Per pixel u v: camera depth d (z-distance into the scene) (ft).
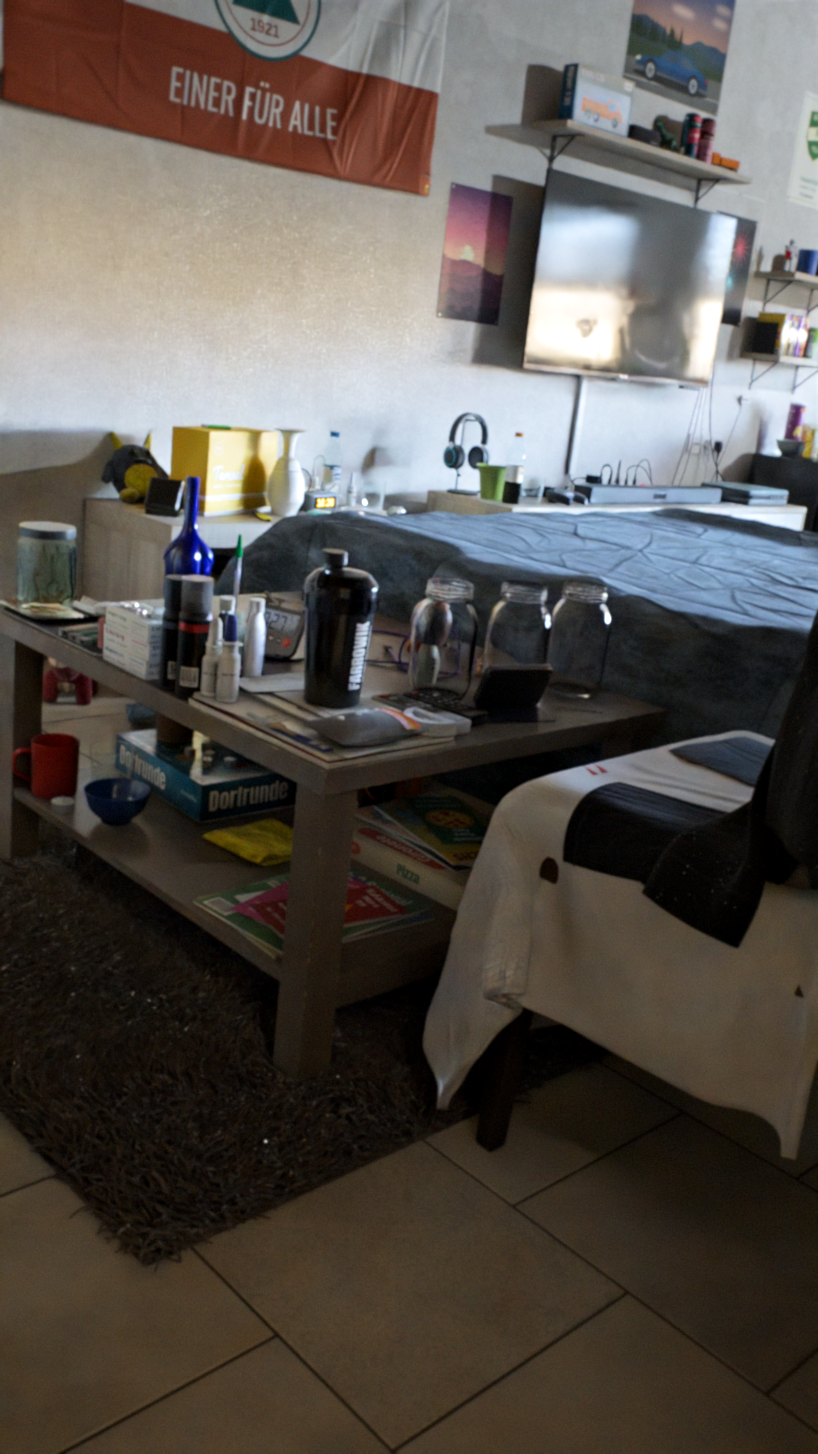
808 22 16.671
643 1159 5.243
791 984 3.959
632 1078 5.838
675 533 10.753
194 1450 3.649
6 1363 3.876
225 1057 5.610
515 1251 4.615
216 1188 4.648
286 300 12.417
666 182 15.677
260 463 11.658
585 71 13.770
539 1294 4.414
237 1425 3.749
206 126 11.310
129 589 11.118
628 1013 4.380
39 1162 4.807
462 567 8.086
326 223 12.478
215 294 11.868
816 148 17.562
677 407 17.104
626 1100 5.656
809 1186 5.196
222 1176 4.819
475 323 14.189
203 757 7.198
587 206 14.343
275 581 9.336
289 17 11.520
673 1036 4.249
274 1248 4.493
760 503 16.621
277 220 12.094
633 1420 3.926
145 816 7.011
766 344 17.475
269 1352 4.031
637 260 15.172
